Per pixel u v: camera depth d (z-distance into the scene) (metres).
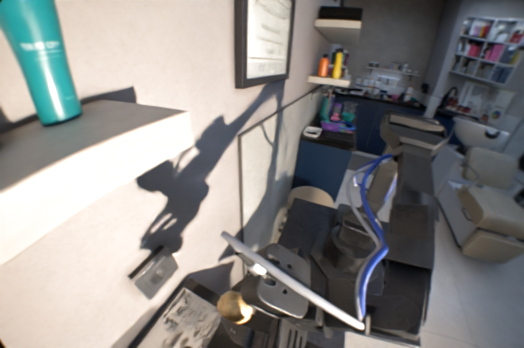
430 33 2.075
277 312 0.125
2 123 0.103
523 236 0.920
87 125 0.105
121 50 0.185
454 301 0.948
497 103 1.852
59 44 0.092
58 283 0.168
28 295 0.135
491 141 1.359
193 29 0.269
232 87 0.418
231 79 0.405
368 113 2.570
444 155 1.859
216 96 0.375
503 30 1.583
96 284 0.222
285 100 0.805
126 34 0.183
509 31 1.506
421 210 0.149
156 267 0.307
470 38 1.733
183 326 0.339
